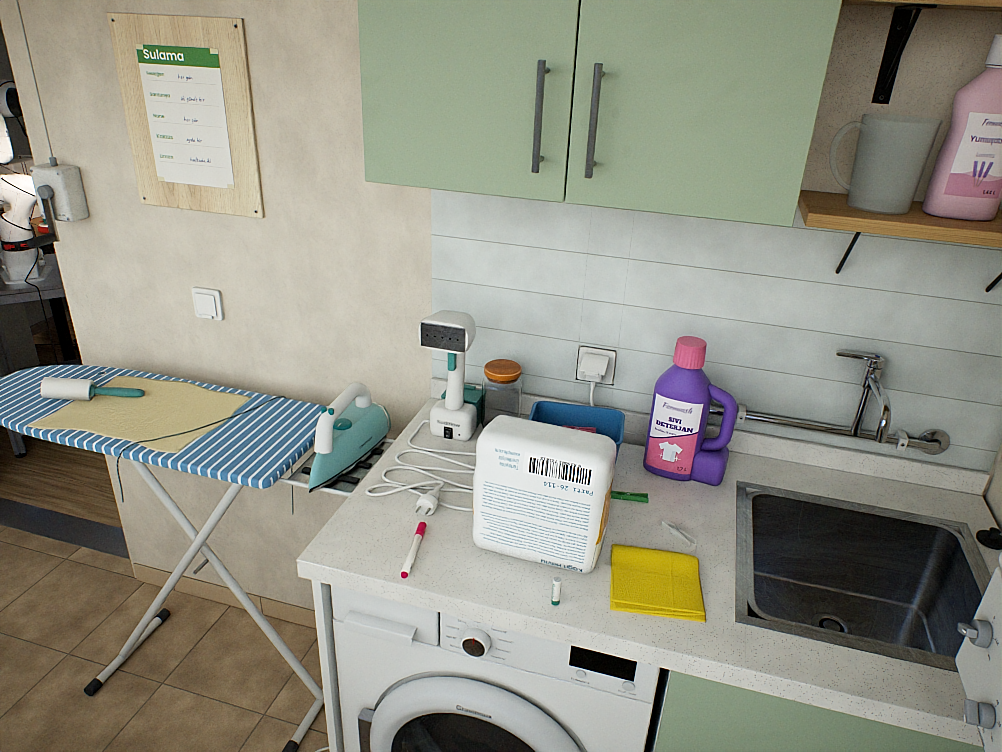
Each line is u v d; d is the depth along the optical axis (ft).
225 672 6.918
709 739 3.898
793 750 3.764
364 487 4.671
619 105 3.536
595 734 4.210
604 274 4.989
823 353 4.795
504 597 3.841
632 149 3.606
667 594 3.859
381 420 5.411
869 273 4.504
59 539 8.502
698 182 3.584
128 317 6.411
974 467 4.831
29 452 10.094
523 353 5.425
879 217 3.854
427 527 4.336
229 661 7.036
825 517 4.732
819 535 4.799
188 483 7.103
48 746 6.149
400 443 5.162
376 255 5.453
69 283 6.439
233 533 7.227
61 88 5.610
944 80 3.994
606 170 3.685
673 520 4.493
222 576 6.237
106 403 5.630
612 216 4.805
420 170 3.963
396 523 4.358
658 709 4.404
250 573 7.412
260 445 5.189
